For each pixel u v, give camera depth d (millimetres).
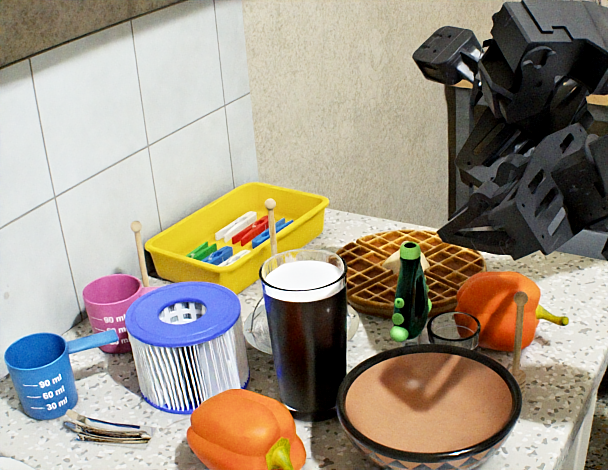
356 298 876
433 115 1691
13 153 772
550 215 549
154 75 932
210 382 750
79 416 721
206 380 740
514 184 575
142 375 747
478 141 682
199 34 988
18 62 755
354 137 1404
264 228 1059
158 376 736
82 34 832
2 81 743
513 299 760
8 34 746
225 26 1030
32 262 819
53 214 834
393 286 891
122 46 877
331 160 1348
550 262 946
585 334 810
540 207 580
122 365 818
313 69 1250
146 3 908
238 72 1072
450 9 1681
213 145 1055
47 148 811
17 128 771
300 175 1272
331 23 1272
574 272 921
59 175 832
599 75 596
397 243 985
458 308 793
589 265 933
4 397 775
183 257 922
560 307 859
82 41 824
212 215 1044
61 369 729
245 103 1099
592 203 560
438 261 944
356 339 836
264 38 1123
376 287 899
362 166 1448
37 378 715
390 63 1476
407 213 1658
